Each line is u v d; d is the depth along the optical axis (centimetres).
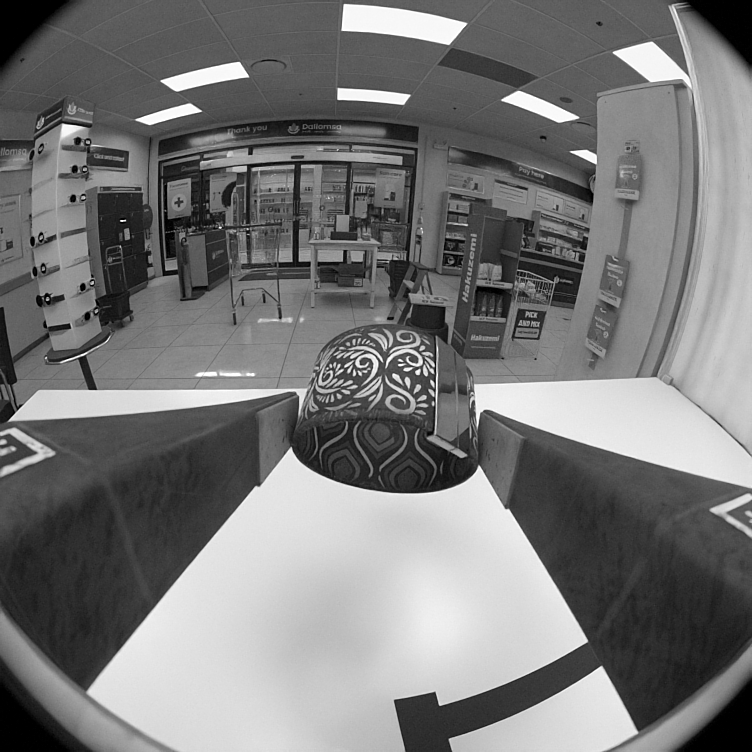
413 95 354.4
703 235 32.5
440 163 538.4
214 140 448.7
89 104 45.9
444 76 273.4
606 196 67.7
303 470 26.5
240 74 249.0
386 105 409.3
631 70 114.9
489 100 324.7
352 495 24.5
